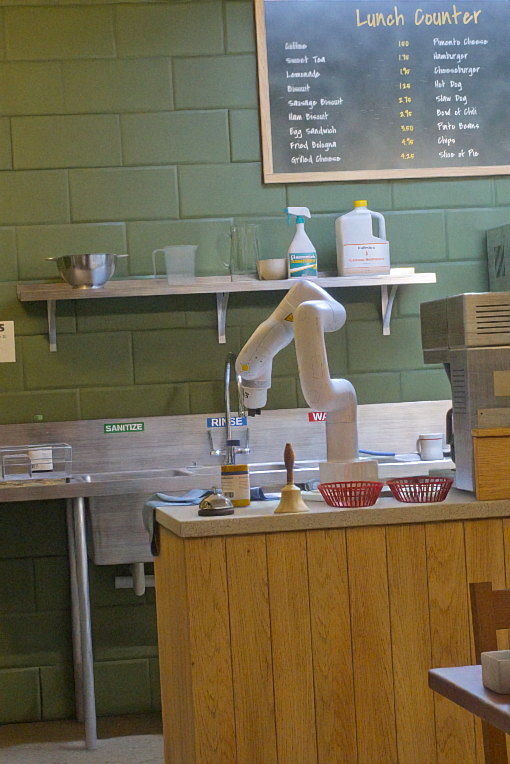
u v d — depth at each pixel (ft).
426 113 23.526
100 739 21.447
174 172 23.077
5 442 22.682
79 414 22.882
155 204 23.036
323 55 23.327
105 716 22.911
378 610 14.284
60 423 22.786
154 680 22.994
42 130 22.828
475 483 14.815
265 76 23.181
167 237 23.059
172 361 23.054
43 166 22.828
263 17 23.183
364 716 14.261
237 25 23.210
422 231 23.556
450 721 14.365
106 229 22.942
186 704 14.484
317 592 14.212
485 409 14.827
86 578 20.889
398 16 23.479
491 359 14.842
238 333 23.190
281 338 15.657
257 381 15.918
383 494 15.390
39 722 22.746
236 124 23.199
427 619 14.343
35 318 22.799
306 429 23.256
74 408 22.867
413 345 23.526
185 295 23.093
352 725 14.246
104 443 22.867
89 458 22.838
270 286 22.181
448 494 15.346
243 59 23.219
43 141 22.829
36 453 22.521
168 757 16.097
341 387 15.385
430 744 14.339
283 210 22.612
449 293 23.606
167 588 15.437
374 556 14.282
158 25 23.058
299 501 14.261
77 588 22.634
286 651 14.172
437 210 23.597
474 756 14.392
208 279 23.113
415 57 23.509
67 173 22.884
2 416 22.732
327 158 23.326
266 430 23.178
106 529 20.952
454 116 23.582
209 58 23.154
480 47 23.640
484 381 14.832
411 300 23.528
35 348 22.799
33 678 22.765
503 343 14.861
